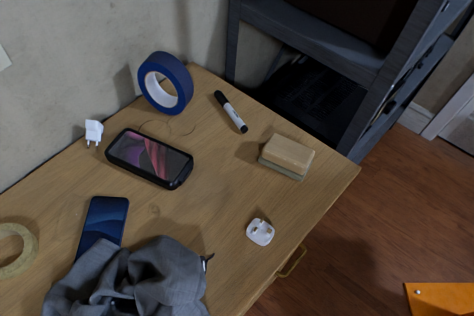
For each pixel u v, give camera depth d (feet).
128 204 1.795
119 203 1.785
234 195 1.864
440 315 4.297
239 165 1.959
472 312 3.975
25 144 1.802
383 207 5.063
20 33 1.416
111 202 1.786
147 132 2.051
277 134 1.898
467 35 4.273
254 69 3.296
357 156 4.859
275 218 1.807
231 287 1.627
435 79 4.979
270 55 3.366
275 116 2.148
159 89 2.075
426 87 5.156
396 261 4.666
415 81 3.786
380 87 1.959
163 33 2.060
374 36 1.947
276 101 2.988
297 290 4.430
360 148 3.298
